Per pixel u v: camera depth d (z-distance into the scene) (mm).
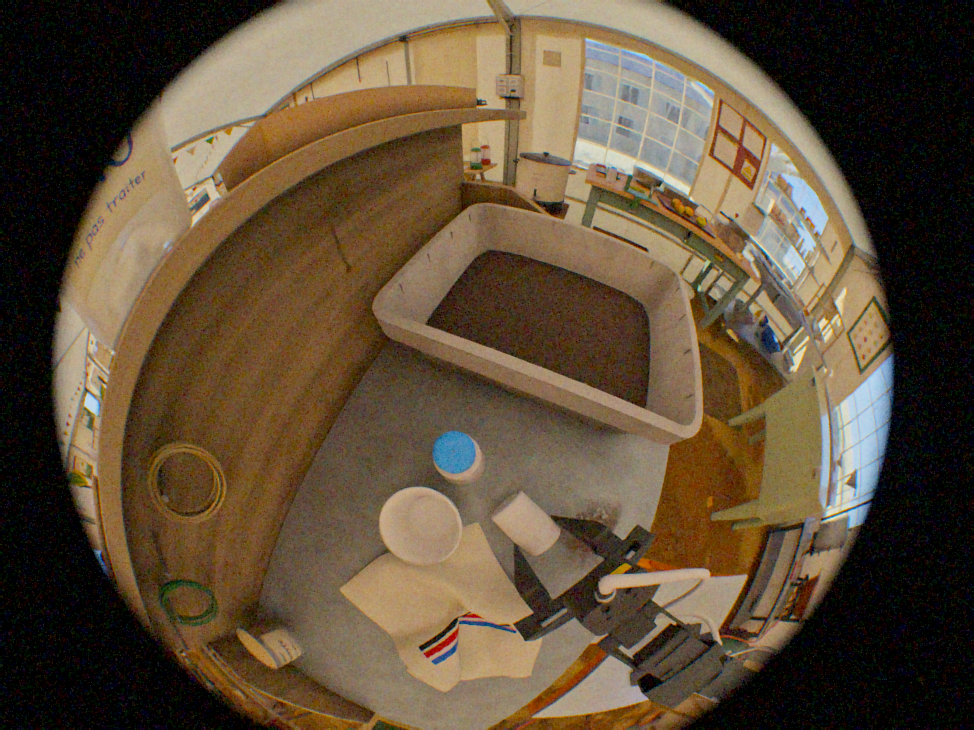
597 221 1781
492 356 217
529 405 329
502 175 1772
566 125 1100
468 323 339
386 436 312
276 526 227
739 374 1177
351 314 285
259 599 148
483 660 145
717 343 1323
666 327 291
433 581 193
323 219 180
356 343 316
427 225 350
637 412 186
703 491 840
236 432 160
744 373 1178
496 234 410
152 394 58
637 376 292
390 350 378
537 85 827
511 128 1272
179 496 75
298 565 209
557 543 239
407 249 334
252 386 174
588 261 371
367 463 294
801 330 672
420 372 358
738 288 875
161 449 55
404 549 186
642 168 1028
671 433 175
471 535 245
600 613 66
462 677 117
